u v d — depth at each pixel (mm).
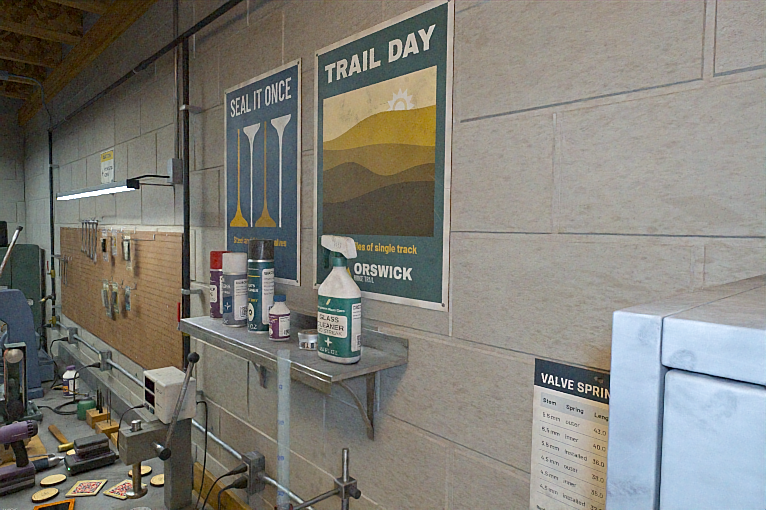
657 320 242
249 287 1260
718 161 631
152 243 2113
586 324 762
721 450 224
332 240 1009
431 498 1007
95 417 2338
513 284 855
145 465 1991
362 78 1124
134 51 2302
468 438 934
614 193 726
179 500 1609
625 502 255
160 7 2047
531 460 830
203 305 1805
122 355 2563
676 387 237
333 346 991
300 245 1327
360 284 1147
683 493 236
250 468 1468
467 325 929
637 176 703
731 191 622
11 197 4737
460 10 924
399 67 1037
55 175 3707
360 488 1172
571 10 767
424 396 1014
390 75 1058
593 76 745
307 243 1309
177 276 1915
